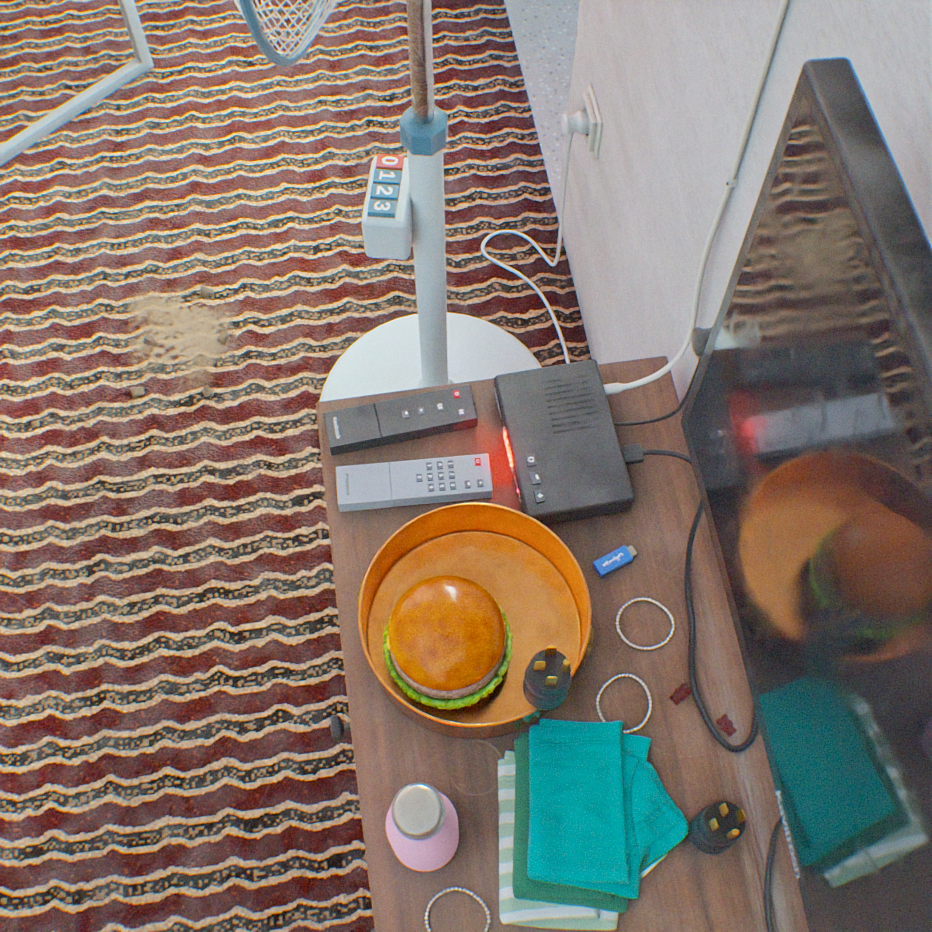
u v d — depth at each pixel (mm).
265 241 2045
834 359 638
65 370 1922
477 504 1169
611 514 1241
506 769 1108
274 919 1530
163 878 1552
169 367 1925
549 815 1070
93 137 2159
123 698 1668
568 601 1195
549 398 1264
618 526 1234
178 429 1871
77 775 1615
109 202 2086
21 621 1719
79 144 2151
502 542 1224
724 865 1075
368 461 1268
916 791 596
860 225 578
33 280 2006
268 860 1566
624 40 1413
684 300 1317
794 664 775
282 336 1953
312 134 2160
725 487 887
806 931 1046
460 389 1287
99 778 1614
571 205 1926
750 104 988
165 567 1762
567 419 1252
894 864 636
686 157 1226
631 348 1626
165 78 2229
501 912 1047
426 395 1283
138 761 1626
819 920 781
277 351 1940
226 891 1546
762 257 732
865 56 765
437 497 1232
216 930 1522
